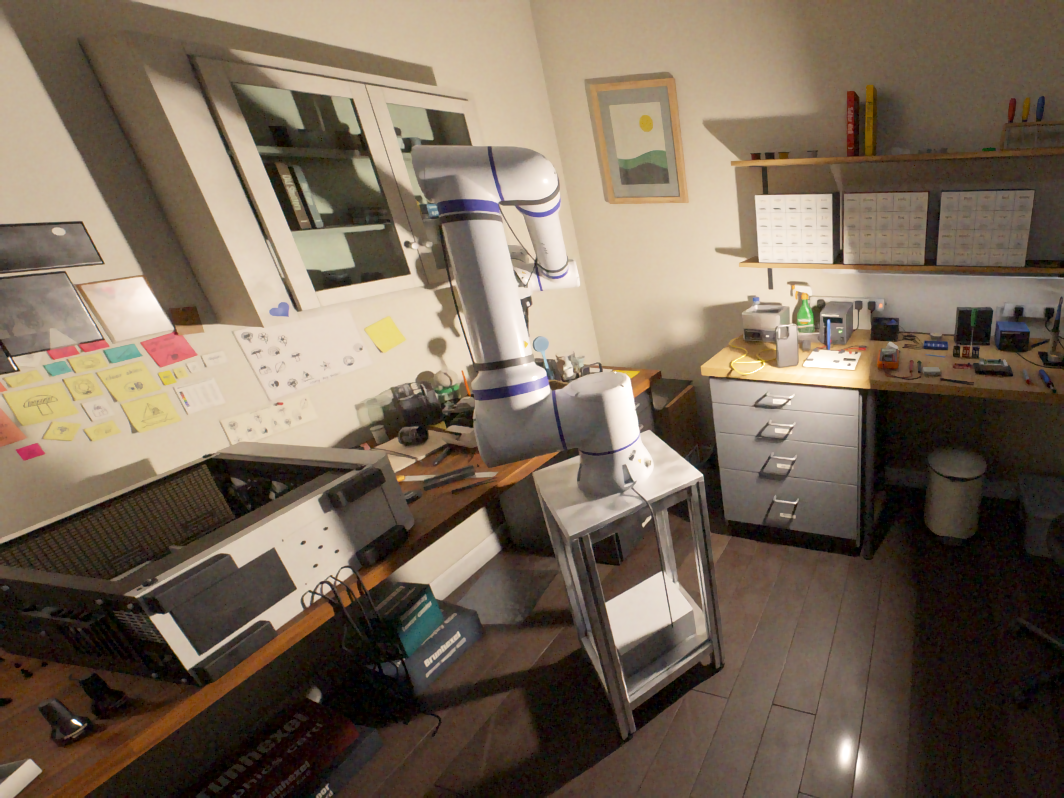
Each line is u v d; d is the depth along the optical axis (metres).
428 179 1.002
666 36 2.004
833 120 1.961
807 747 1.353
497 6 1.946
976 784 1.260
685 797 1.249
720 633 1.525
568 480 1.302
